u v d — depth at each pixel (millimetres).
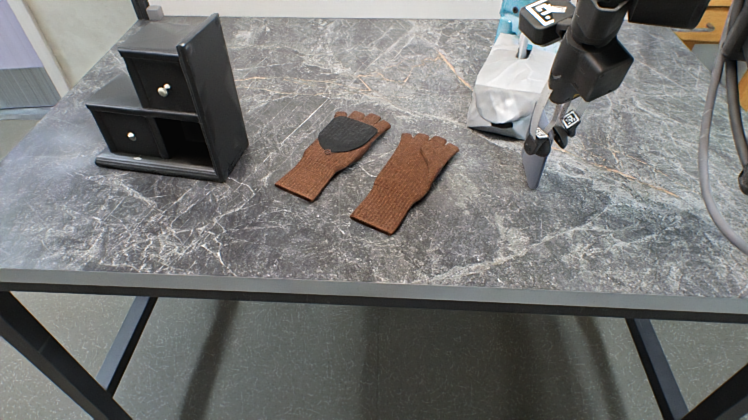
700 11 390
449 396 1242
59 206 725
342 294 637
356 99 928
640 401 1227
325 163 766
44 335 853
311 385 1269
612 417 1199
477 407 1221
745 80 1398
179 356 1336
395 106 908
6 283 687
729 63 263
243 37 1131
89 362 1328
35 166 794
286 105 917
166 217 704
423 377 1280
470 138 832
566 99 552
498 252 646
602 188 734
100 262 645
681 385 1255
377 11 1185
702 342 1343
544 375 1279
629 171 762
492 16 1176
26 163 800
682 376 1273
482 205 712
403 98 928
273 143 830
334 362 1315
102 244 668
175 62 636
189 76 625
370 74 997
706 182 270
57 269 638
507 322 1396
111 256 652
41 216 710
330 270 629
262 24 1181
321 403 1234
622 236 663
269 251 654
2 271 647
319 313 1428
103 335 1388
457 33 1128
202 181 761
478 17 1180
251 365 1312
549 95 543
